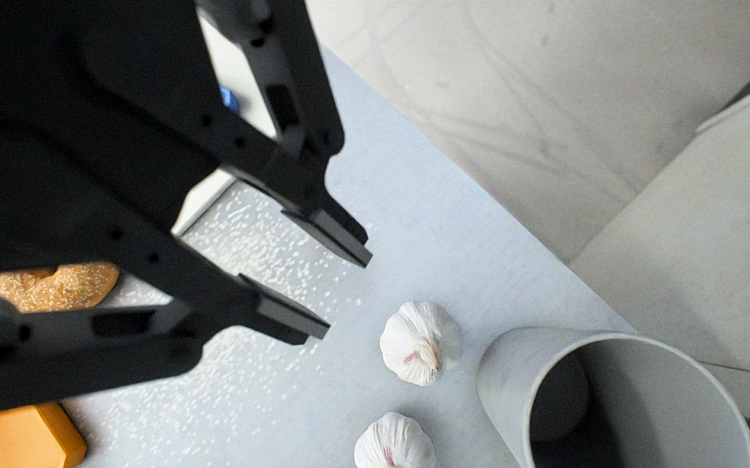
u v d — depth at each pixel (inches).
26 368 2.76
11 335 2.86
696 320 17.27
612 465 6.69
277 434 8.96
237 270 9.91
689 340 16.53
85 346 3.06
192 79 2.85
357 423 8.86
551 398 8.48
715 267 19.57
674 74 47.16
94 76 2.36
